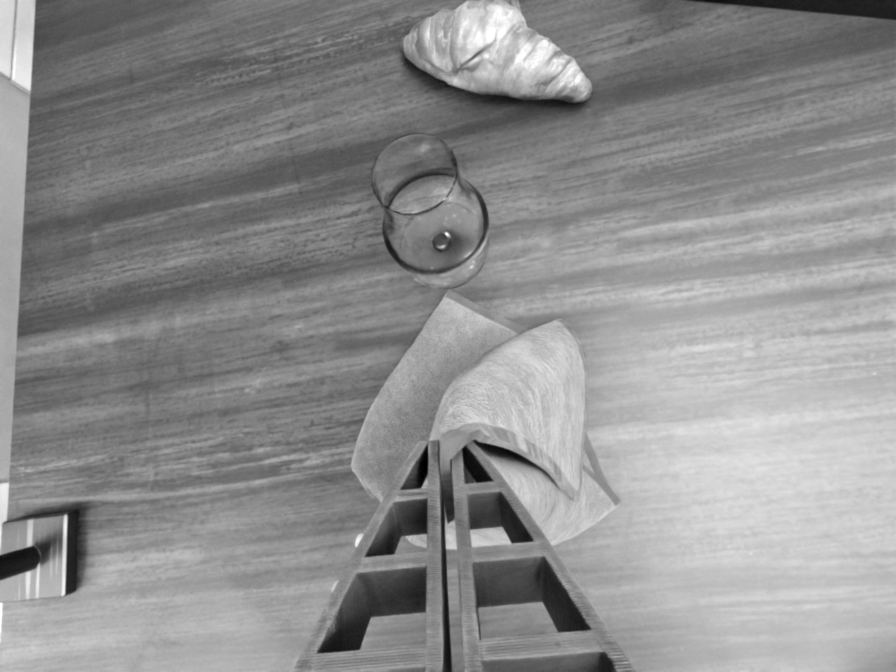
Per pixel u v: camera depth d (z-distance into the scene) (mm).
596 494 275
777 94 318
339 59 386
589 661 60
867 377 277
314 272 353
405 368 316
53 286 393
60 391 372
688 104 327
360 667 60
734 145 316
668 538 279
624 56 342
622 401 298
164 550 332
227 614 316
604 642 60
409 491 90
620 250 316
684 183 317
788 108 314
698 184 315
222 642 313
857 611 257
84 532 346
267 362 346
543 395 178
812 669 255
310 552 314
